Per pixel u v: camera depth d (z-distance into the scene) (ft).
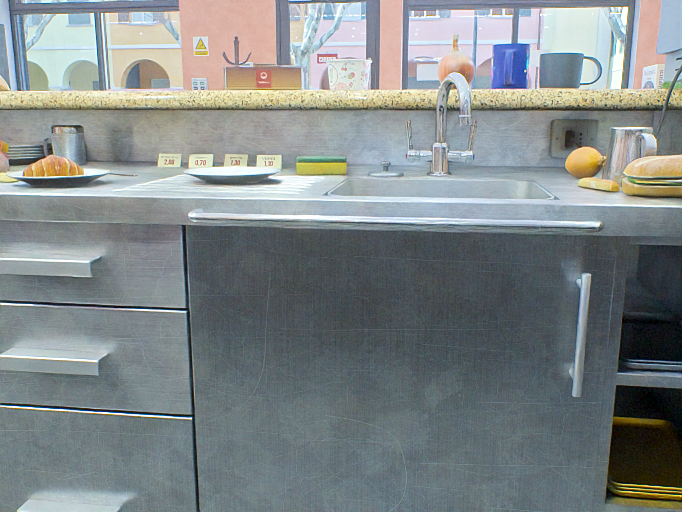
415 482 3.289
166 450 3.449
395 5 20.325
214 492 3.462
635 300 4.362
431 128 4.897
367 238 3.065
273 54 21.147
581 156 3.820
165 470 3.475
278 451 3.359
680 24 4.177
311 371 3.243
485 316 3.064
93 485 3.557
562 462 3.159
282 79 4.598
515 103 4.156
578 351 2.894
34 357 3.320
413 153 4.085
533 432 3.148
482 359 3.109
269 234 3.127
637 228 2.818
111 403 3.437
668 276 4.231
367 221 2.803
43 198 3.172
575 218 2.845
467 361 3.121
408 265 3.065
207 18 21.202
